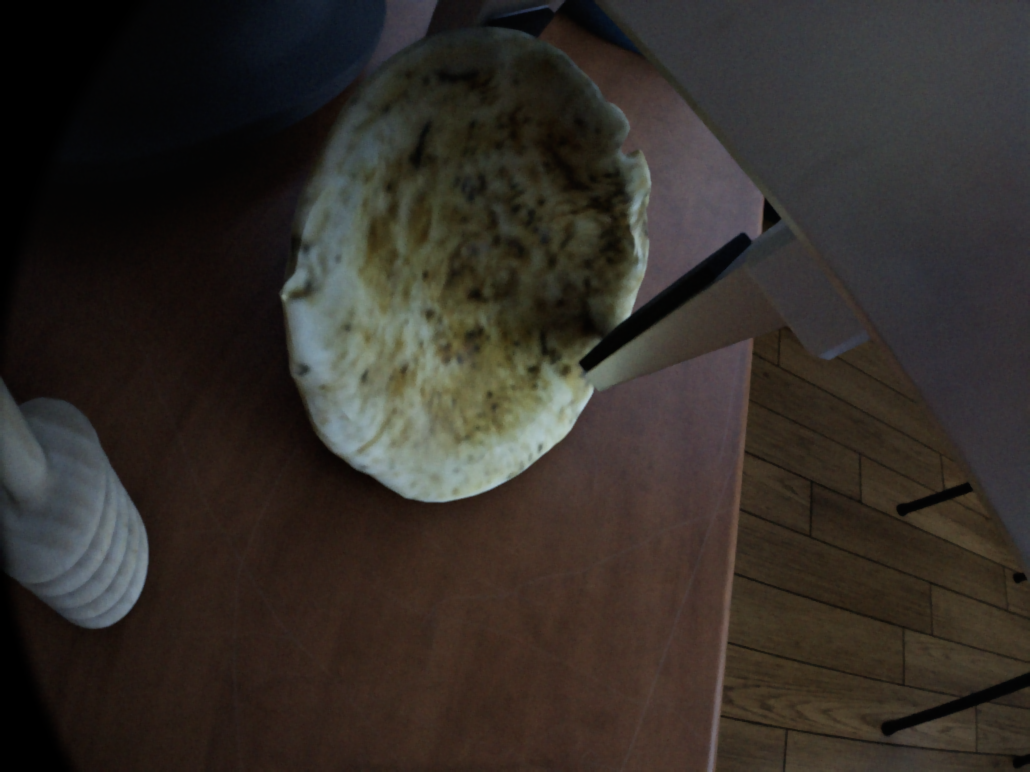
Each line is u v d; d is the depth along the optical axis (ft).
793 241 0.206
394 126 0.192
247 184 0.297
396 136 0.197
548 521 0.327
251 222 0.291
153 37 0.209
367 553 0.266
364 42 0.344
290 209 0.310
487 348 0.301
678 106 0.581
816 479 3.988
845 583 3.736
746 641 3.196
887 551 4.057
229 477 0.239
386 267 0.223
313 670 0.228
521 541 0.313
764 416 3.984
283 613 0.231
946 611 4.126
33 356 0.181
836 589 3.677
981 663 4.100
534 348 0.327
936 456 4.836
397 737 0.237
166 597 0.198
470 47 0.200
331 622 0.243
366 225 0.200
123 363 0.219
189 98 0.248
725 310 0.250
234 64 0.268
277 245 0.297
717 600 0.361
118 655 0.172
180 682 0.188
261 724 0.203
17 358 0.174
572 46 0.540
